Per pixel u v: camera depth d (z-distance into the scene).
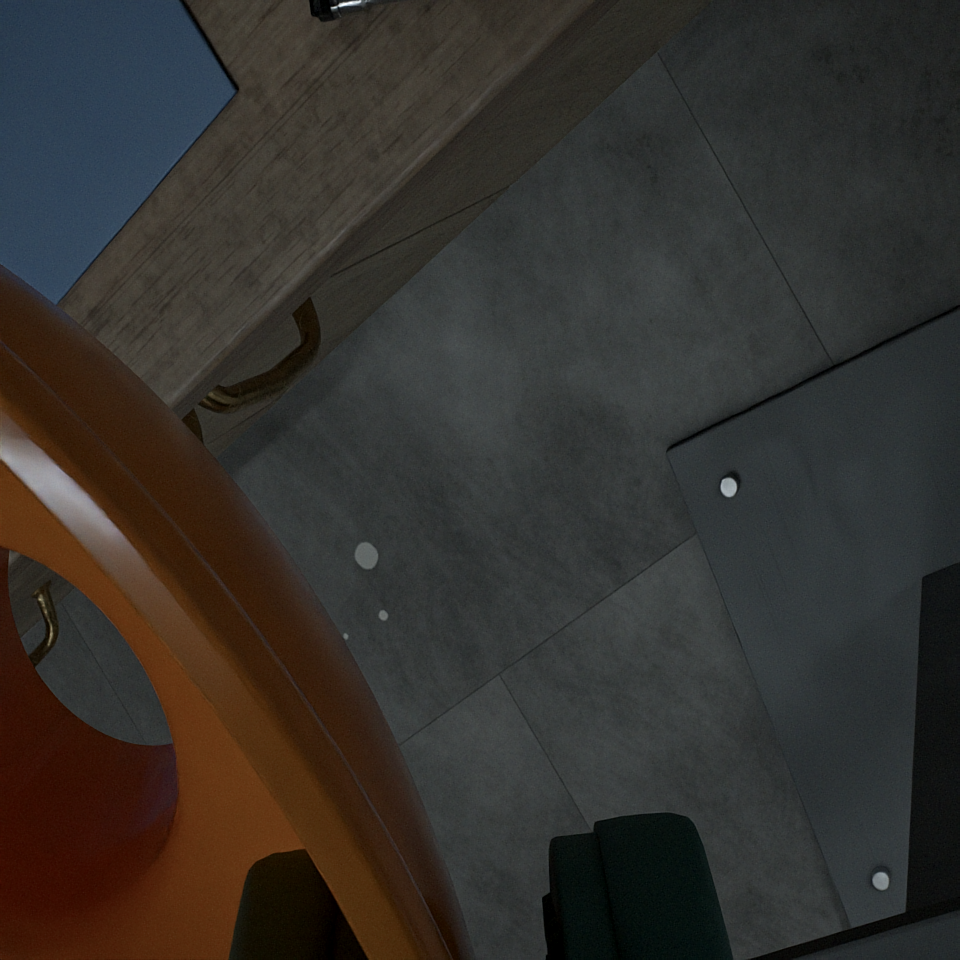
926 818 0.913
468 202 1.049
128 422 0.078
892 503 1.282
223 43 0.431
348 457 1.483
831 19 1.208
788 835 1.418
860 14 1.199
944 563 1.279
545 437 1.399
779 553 1.331
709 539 1.352
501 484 1.429
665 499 1.372
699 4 1.045
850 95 1.218
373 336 1.437
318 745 0.066
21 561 0.529
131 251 0.461
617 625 1.424
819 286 1.269
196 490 0.079
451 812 1.553
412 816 0.084
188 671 0.065
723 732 1.414
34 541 0.134
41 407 0.063
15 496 0.129
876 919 1.392
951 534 1.270
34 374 0.065
